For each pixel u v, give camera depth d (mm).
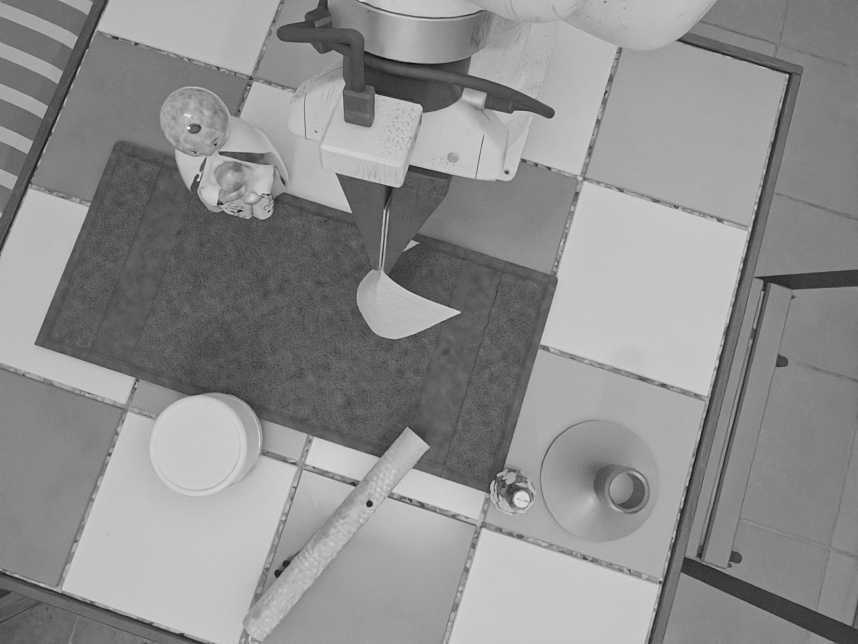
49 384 558
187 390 553
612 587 535
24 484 544
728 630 1211
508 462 549
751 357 837
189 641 527
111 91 597
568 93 599
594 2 334
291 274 568
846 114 1364
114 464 547
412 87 295
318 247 572
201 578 534
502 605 532
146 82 598
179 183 580
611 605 533
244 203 533
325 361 557
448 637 531
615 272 574
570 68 602
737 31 1391
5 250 574
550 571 536
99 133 591
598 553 539
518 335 561
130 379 558
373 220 386
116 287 565
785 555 1231
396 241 395
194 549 538
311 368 556
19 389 556
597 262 575
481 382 555
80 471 546
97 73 599
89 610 529
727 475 812
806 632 1211
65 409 554
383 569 536
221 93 597
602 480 484
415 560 537
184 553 537
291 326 561
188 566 536
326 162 272
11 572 535
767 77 602
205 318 562
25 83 820
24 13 828
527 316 564
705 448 551
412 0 257
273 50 603
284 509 546
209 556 537
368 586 534
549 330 566
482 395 553
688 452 551
